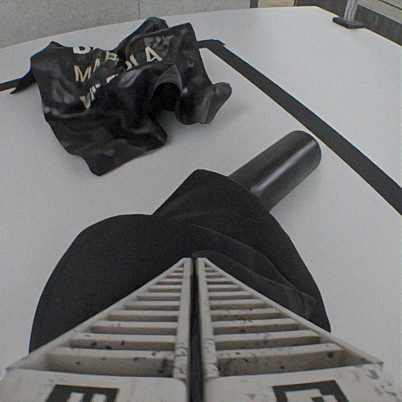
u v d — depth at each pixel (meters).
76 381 0.060
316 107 0.439
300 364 0.073
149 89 0.359
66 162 0.346
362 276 0.255
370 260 0.266
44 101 0.395
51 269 0.254
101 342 0.079
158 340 0.080
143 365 0.072
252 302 0.106
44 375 0.061
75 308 0.193
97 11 0.761
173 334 0.088
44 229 0.282
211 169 0.342
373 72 0.544
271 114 0.420
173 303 0.106
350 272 0.258
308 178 0.336
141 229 0.216
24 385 0.057
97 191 0.316
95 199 0.309
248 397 0.057
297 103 0.443
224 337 0.082
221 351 0.075
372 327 0.224
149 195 0.314
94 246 0.220
